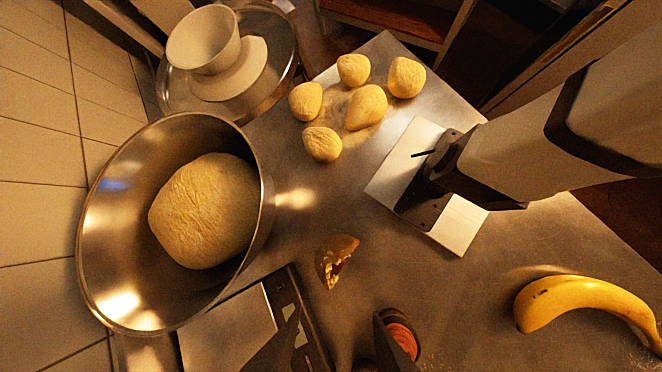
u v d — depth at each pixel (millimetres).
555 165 92
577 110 75
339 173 335
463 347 243
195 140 323
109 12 520
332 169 340
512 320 241
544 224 260
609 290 208
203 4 790
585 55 610
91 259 246
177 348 293
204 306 203
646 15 482
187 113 269
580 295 210
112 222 277
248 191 276
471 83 1258
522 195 127
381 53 384
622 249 239
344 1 1323
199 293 257
